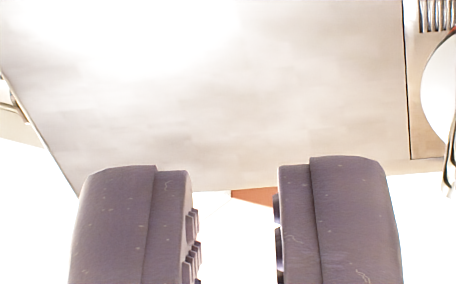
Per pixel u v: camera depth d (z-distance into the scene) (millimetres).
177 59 192
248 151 219
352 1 179
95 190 120
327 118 209
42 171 270
